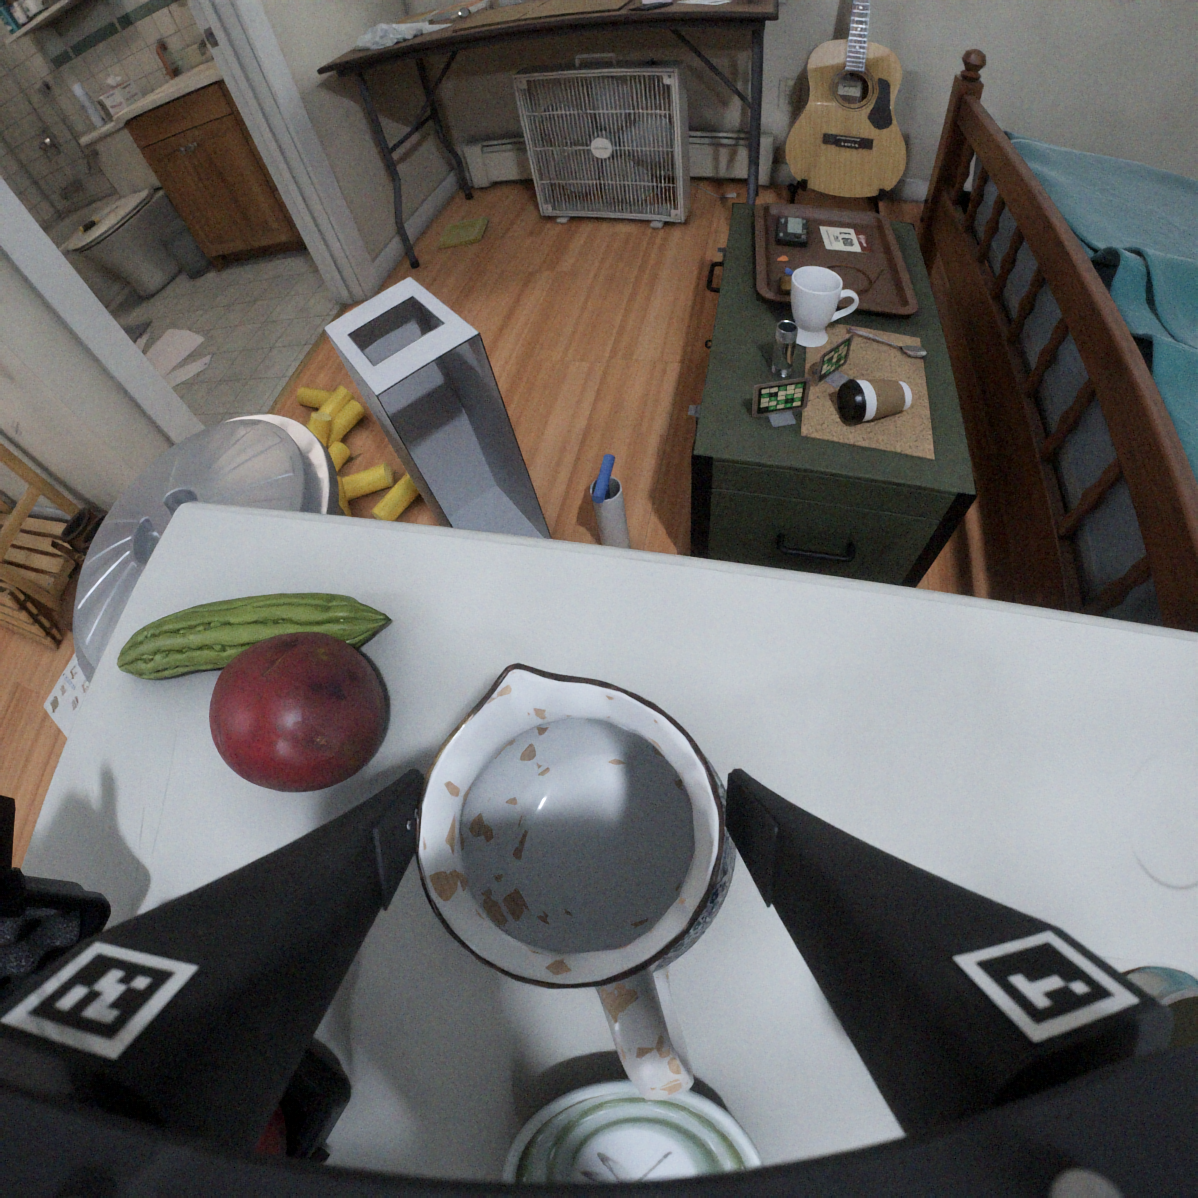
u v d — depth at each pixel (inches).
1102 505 25.92
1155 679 8.89
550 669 10.59
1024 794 8.44
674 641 10.58
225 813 9.81
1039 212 28.03
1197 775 7.90
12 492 53.53
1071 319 25.53
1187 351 22.58
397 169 66.63
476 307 63.80
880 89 49.95
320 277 74.07
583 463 50.36
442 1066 7.49
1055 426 31.62
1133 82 43.46
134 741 10.73
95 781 10.34
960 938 2.65
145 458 41.83
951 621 10.09
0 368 29.90
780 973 7.77
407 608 11.51
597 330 58.95
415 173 70.75
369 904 4.25
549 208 71.18
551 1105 6.44
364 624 10.56
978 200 39.29
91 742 10.82
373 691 9.24
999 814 8.37
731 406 33.69
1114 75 43.83
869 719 9.48
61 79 61.64
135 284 81.87
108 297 88.05
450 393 40.12
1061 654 9.47
